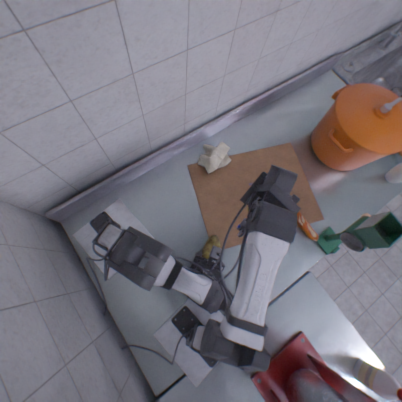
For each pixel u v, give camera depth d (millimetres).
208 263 726
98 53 426
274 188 434
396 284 1794
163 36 477
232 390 731
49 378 409
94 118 555
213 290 543
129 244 462
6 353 361
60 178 671
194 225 878
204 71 651
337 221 936
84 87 469
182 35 503
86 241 809
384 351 1642
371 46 1259
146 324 764
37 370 396
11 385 339
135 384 686
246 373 748
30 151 524
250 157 982
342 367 779
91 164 705
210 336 385
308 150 1024
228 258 852
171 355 729
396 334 1683
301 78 1048
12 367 357
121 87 525
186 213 889
